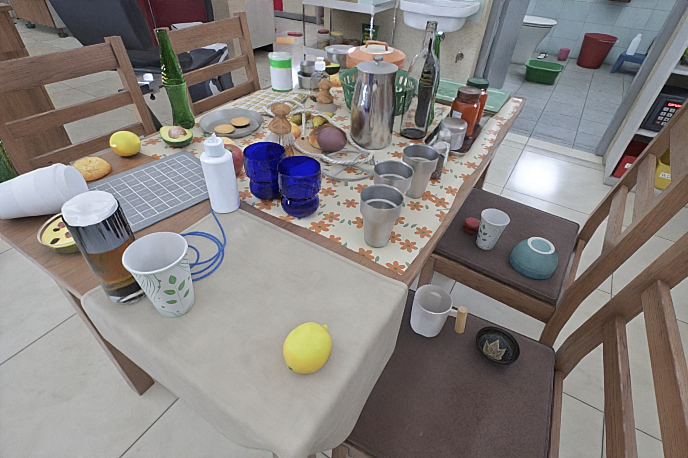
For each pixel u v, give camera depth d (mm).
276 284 587
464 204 1301
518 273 1044
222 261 622
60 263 606
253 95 1190
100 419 1123
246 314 540
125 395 1182
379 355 589
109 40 1137
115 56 1166
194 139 958
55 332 1349
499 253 1101
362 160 852
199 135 976
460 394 771
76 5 1596
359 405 579
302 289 581
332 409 447
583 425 1161
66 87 3216
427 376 796
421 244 673
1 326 1360
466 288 1585
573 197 2163
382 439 696
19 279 1535
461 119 948
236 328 521
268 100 1168
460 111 971
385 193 649
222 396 444
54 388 1191
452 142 938
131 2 1617
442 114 1146
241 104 1129
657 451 1110
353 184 821
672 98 1921
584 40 4187
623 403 578
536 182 2278
